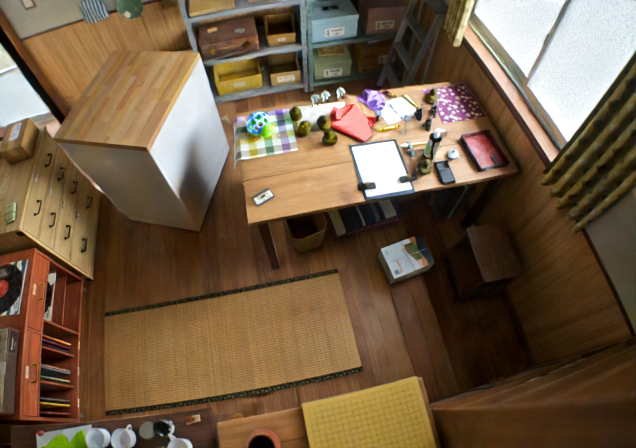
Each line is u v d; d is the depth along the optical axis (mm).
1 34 2194
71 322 2076
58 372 1838
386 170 1858
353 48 3144
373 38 2799
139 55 2087
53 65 2687
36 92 2734
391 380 2018
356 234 2487
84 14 2366
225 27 2683
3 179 1805
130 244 2476
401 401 1266
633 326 1238
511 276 1875
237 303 2259
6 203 1721
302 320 2201
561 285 1681
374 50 2961
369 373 2042
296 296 2277
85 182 2463
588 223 1443
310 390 2002
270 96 3168
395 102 2106
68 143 1792
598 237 1394
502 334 2122
